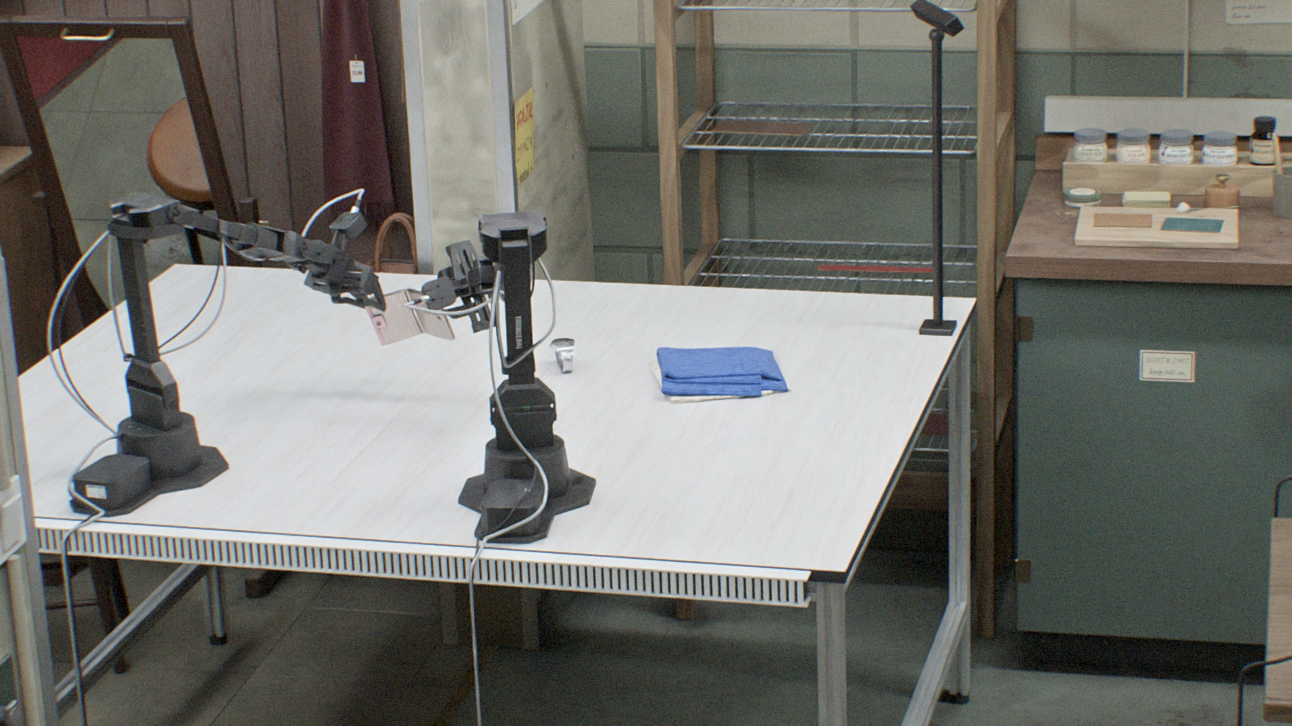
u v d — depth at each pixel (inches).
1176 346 205.86
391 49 236.39
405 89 217.81
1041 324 207.59
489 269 177.65
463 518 167.40
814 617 228.96
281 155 241.82
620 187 235.96
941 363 190.61
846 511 166.15
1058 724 209.08
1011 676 217.13
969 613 211.36
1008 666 218.84
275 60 239.05
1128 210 212.53
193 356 198.10
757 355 189.98
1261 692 212.85
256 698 218.56
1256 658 215.48
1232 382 205.82
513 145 212.16
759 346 195.46
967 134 227.84
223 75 240.57
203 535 166.73
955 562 209.15
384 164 236.83
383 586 238.34
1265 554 209.63
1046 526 212.76
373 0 235.30
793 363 191.77
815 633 226.00
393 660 224.21
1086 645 218.25
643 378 190.02
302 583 239.63
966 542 208.36
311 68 238.57
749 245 235.15
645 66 232.05
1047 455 210.86
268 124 241.14
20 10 242.76
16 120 246.32
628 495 169.89
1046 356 208.32
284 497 171.74
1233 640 212.45
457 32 209.53
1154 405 207.72
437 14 209.41
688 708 213.99
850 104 227.49
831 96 229.36
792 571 158.32
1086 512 211.68
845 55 227.96
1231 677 215.49
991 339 215.68
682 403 185.02
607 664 221.96
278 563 165.71
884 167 230.34
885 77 227.80
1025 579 214.52
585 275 235.95
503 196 212.96
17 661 131.32
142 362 173.99
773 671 219.60
